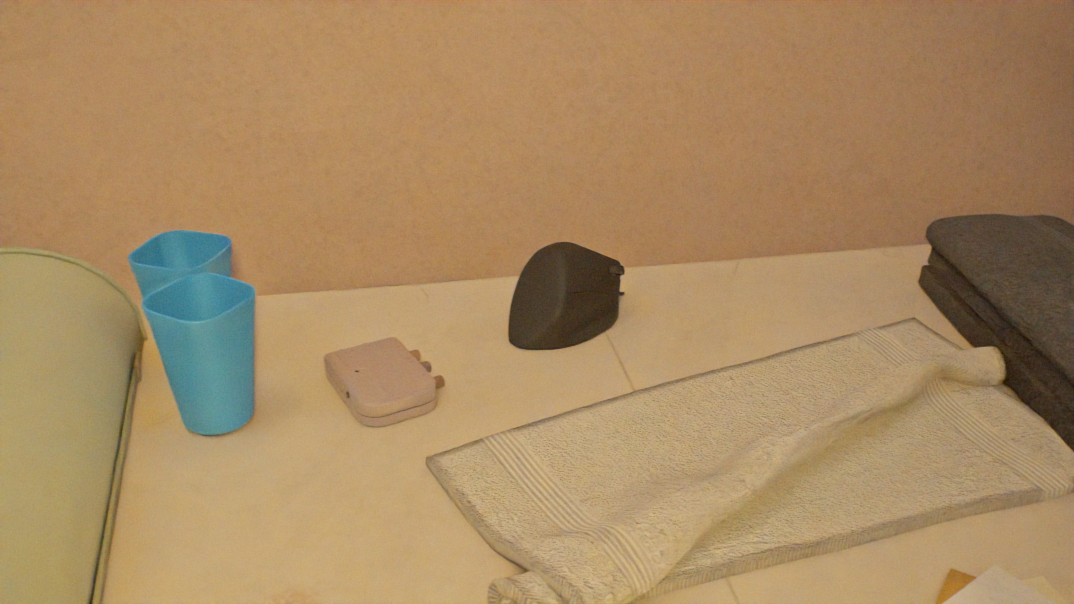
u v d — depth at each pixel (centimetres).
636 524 62.7
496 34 102.8
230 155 103.4
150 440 74.6
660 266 100.0
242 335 72.5
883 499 68.4
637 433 74.9
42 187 101.5
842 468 71.6
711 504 63.5
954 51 112.8
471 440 74.9
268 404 78.7
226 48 98.6
